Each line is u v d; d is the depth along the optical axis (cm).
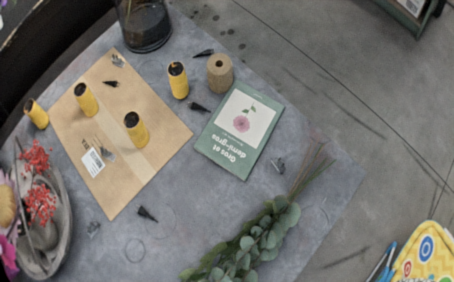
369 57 186.6
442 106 173.1
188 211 83.6
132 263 77.4
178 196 85.2
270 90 99.0
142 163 88.6
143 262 77.7
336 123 167.6
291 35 192.3
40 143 91.2
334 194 85.4
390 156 159.6
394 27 198.7
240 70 102.0
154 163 88.7
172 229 81.5
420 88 178.1
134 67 102.8
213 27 194.6
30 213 65.8
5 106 95.5
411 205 148.1
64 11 100.4
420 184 152.7
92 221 81.7
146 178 86.8
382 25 198.8
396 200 149.6
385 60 186.1
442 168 156.1
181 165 88.9
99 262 77.0
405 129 166.3
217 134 91.4
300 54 186.2
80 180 86.5
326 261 138.5
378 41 192.5
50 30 99.4
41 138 92.0
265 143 90.4
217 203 84.6
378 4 206.9
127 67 102.4
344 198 84.9
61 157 89.4
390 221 145.2
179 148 90.6
